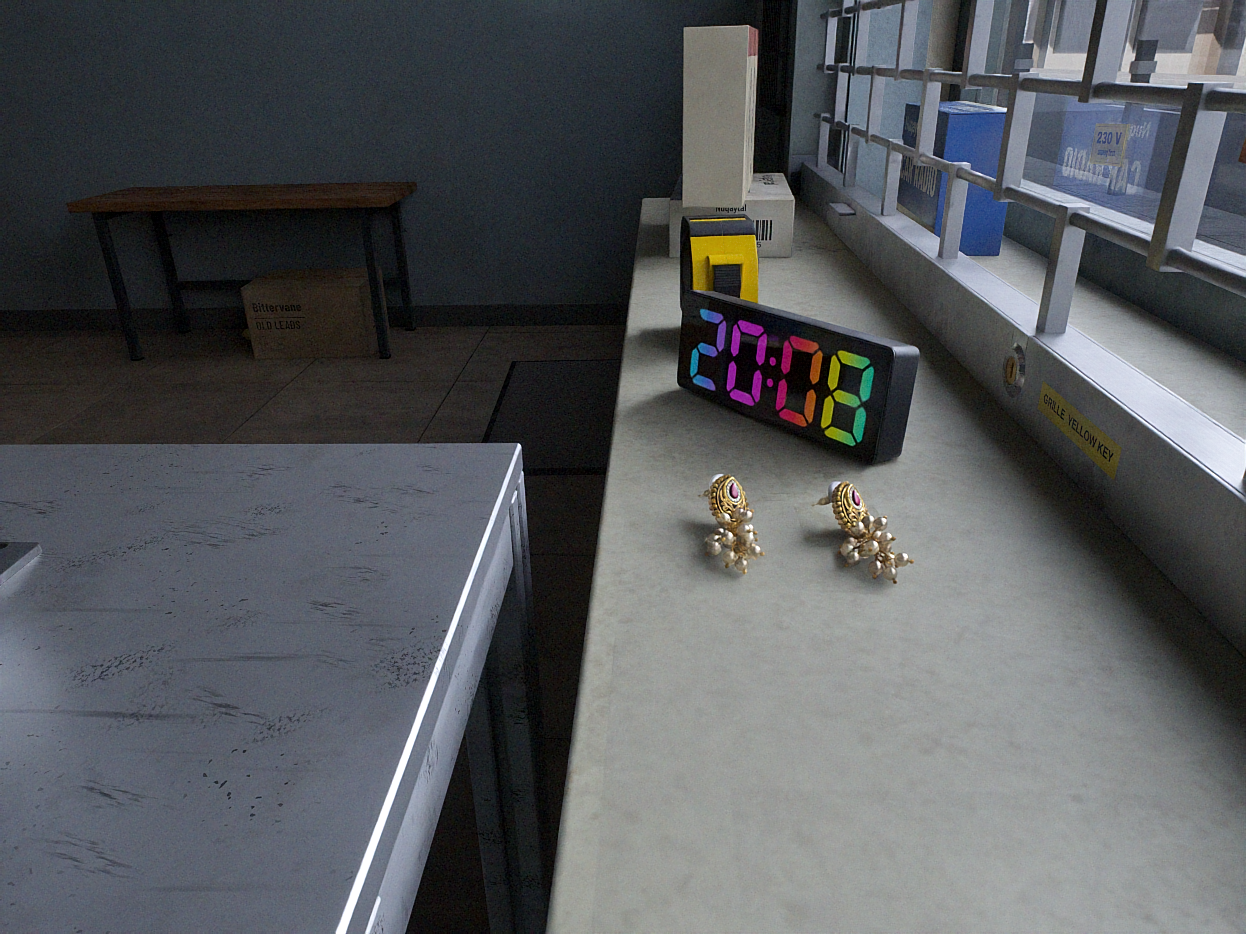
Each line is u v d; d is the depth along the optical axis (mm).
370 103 2568
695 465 471
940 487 441
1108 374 431
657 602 354
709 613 347
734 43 808
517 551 469
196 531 399
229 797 253
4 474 461
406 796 266
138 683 301
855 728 286
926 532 400
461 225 2707
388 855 249
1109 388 414
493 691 516
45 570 371
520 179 2640
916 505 424
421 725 283
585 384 2292
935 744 278
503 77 2521
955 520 410
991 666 313
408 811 275
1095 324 689
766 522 412
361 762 265
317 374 2436
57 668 310
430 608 338
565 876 237
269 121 2603
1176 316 679
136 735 278
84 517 414
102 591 355
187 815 248
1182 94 367
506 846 571
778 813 255
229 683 300
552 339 2686
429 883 921
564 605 1382
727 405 541
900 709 294
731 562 371
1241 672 306
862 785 264
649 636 334
